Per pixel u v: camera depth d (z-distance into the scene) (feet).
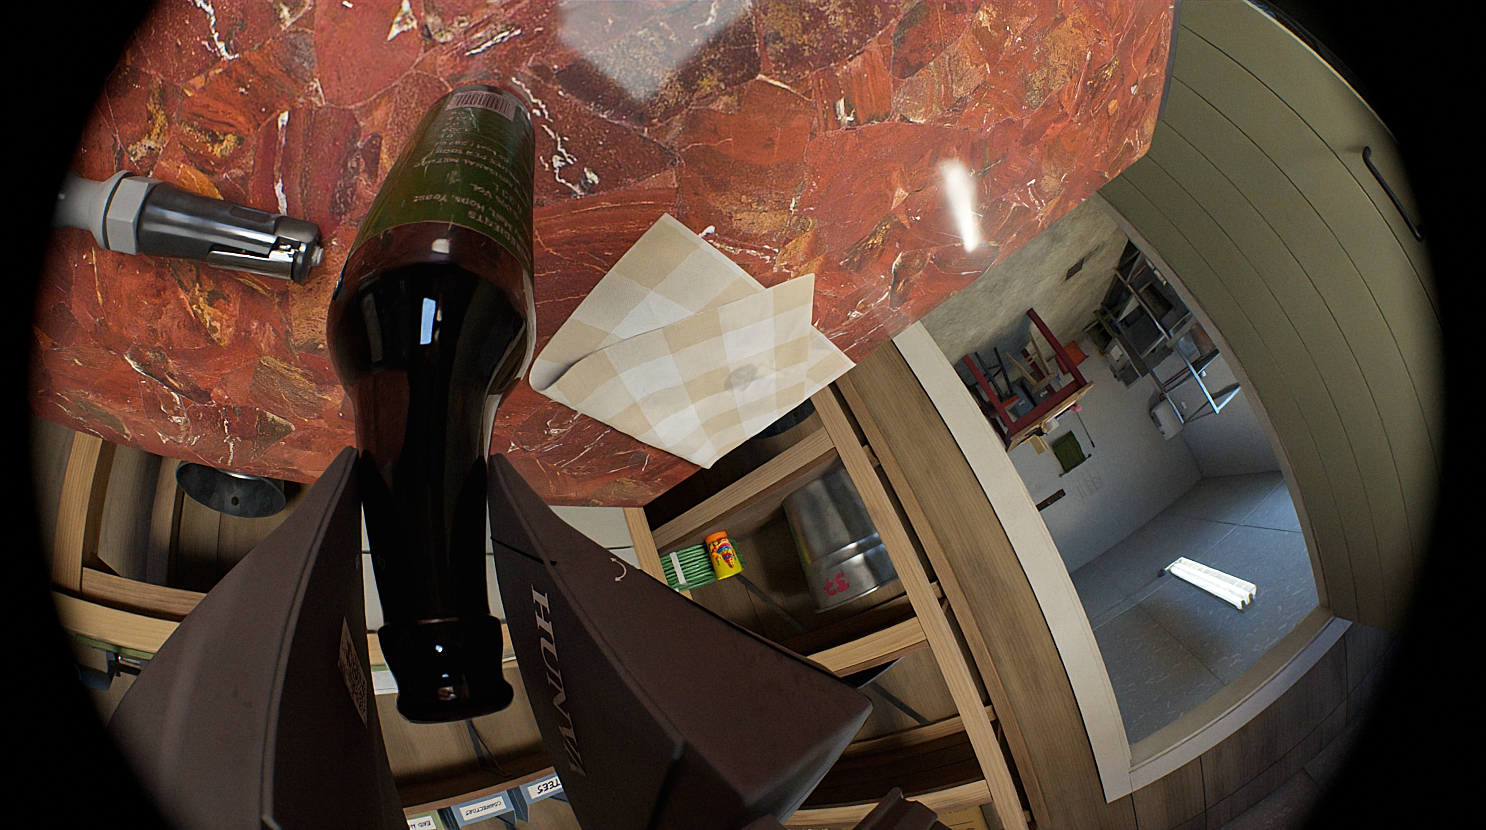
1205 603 4.401
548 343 0.934
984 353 9.944
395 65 0.312
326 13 0.182
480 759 2.381
